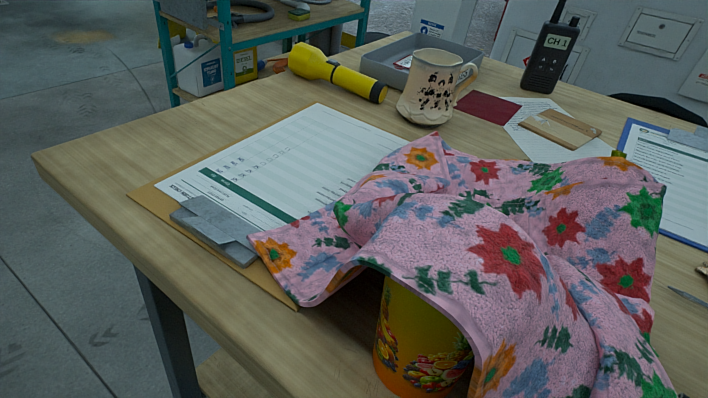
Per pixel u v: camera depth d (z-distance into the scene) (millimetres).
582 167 410
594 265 360
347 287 369
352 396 294
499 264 224
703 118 2157
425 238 234
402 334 254
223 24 1600
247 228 403
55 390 1048
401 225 241
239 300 347
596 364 270
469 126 634
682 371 340
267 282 360
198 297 345
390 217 252
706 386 332
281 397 309
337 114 612
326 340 326
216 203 429
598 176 388
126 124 538
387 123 615
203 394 856
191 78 1966
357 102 659
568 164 437
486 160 509
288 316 339
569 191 395
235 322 330
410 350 257
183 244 388
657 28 2104
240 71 2139
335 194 464
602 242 362
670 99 2204
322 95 665
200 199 428
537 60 732
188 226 393
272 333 326
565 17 2322
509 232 243
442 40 842
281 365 306
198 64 1921
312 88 682
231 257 371
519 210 436
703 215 506
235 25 1704
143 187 441
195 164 480
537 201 424
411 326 243
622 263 354
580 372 262
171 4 1711
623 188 369
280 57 2533
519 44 2527
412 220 246
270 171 485
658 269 430
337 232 410
